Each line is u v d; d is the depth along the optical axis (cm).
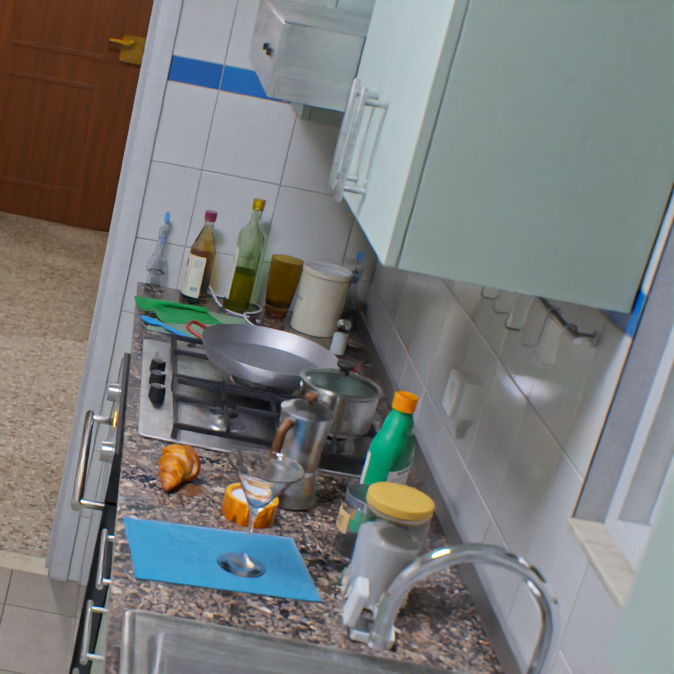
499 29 167.0
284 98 231.2
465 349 252.8
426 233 176.1
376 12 220.8
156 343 306.8
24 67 743.2
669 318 175.6
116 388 299.2
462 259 176.9
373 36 219.3
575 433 190.1
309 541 225.2
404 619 205.5
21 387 520.1
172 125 340.6
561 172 172.3
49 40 737.4
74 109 749.0
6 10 733.7
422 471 259.9
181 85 337.2
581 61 167.6
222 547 216.6
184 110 339.2
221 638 189.9
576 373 194.1
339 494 246.0
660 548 82.1
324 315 334.4
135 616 191.3
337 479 252.5
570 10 165.7
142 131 340.4
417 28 185.2
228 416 260.1
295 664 190.1
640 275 176.0
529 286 177.5
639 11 165.2
